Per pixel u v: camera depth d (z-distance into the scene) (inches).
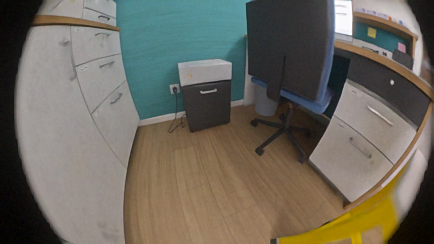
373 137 8.34
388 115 5.66
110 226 5.70
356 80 10.90
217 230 13.52
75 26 4.86
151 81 33.60
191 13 28.24
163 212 15.29
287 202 17.14
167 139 33.50
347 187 11.74
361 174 9.44
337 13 15.28
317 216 12.32
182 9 26.55
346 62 24.58
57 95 4.17
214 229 13.68
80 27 6.13
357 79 10.68
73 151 5.99
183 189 20.59
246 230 13.35
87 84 10.96
